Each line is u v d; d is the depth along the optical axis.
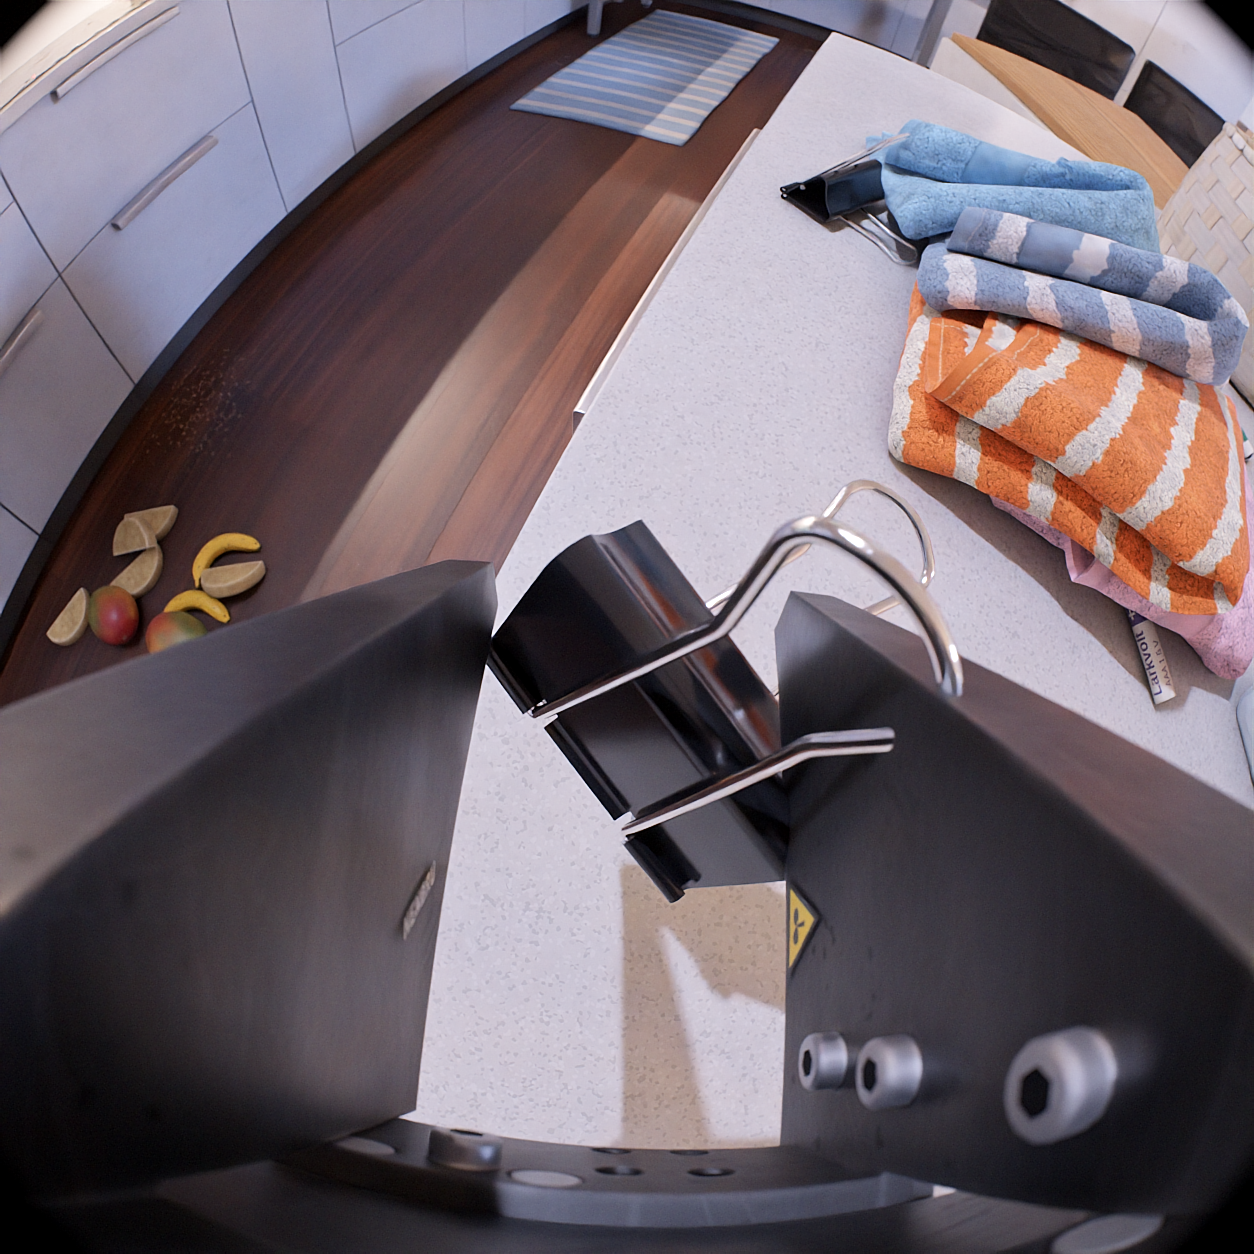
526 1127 0.151
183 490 1.181
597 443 0.223
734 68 1.927
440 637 0.068
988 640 0.212
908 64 0.391
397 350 1.325
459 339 1.345
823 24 2.068
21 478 0.898
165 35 0.619
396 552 1.174
